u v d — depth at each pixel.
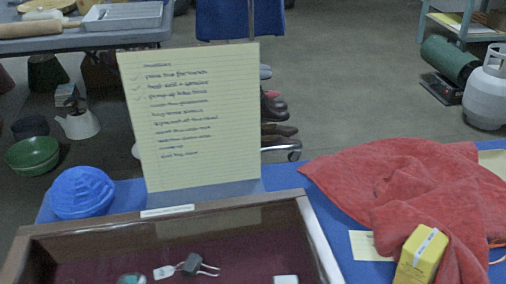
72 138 2.225
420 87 2.745
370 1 4.633
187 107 0.644
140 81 0.604
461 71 2.436
